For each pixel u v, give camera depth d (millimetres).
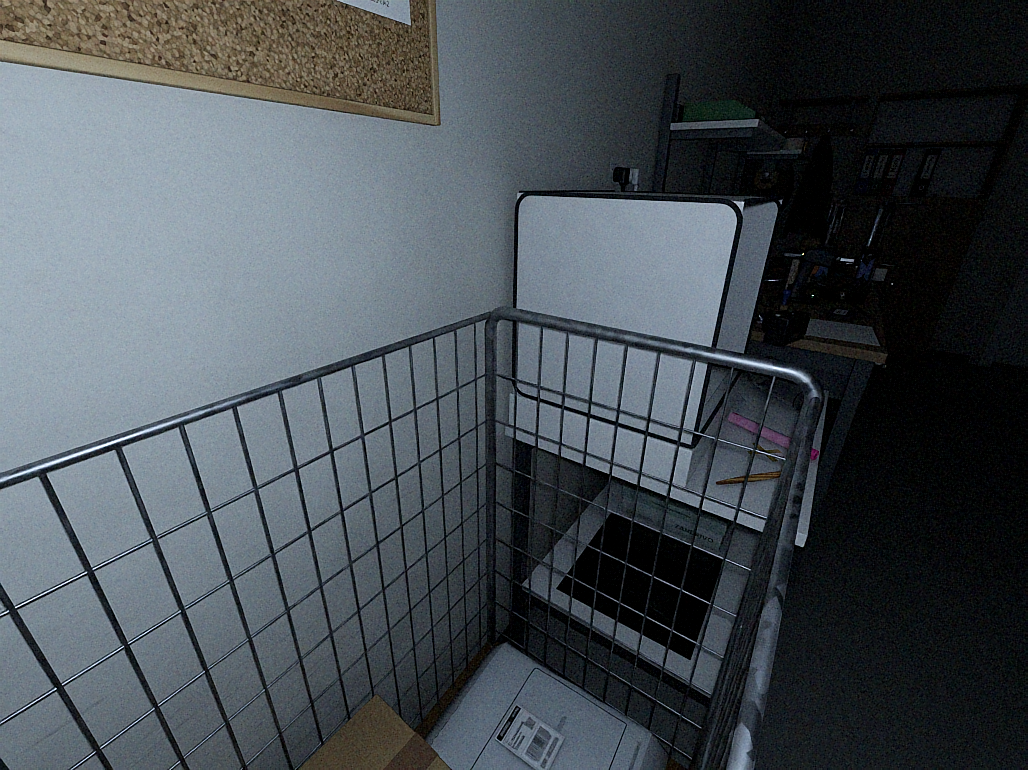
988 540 1772
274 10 442
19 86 332
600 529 1377
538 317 749
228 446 523
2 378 362
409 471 794
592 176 1070
